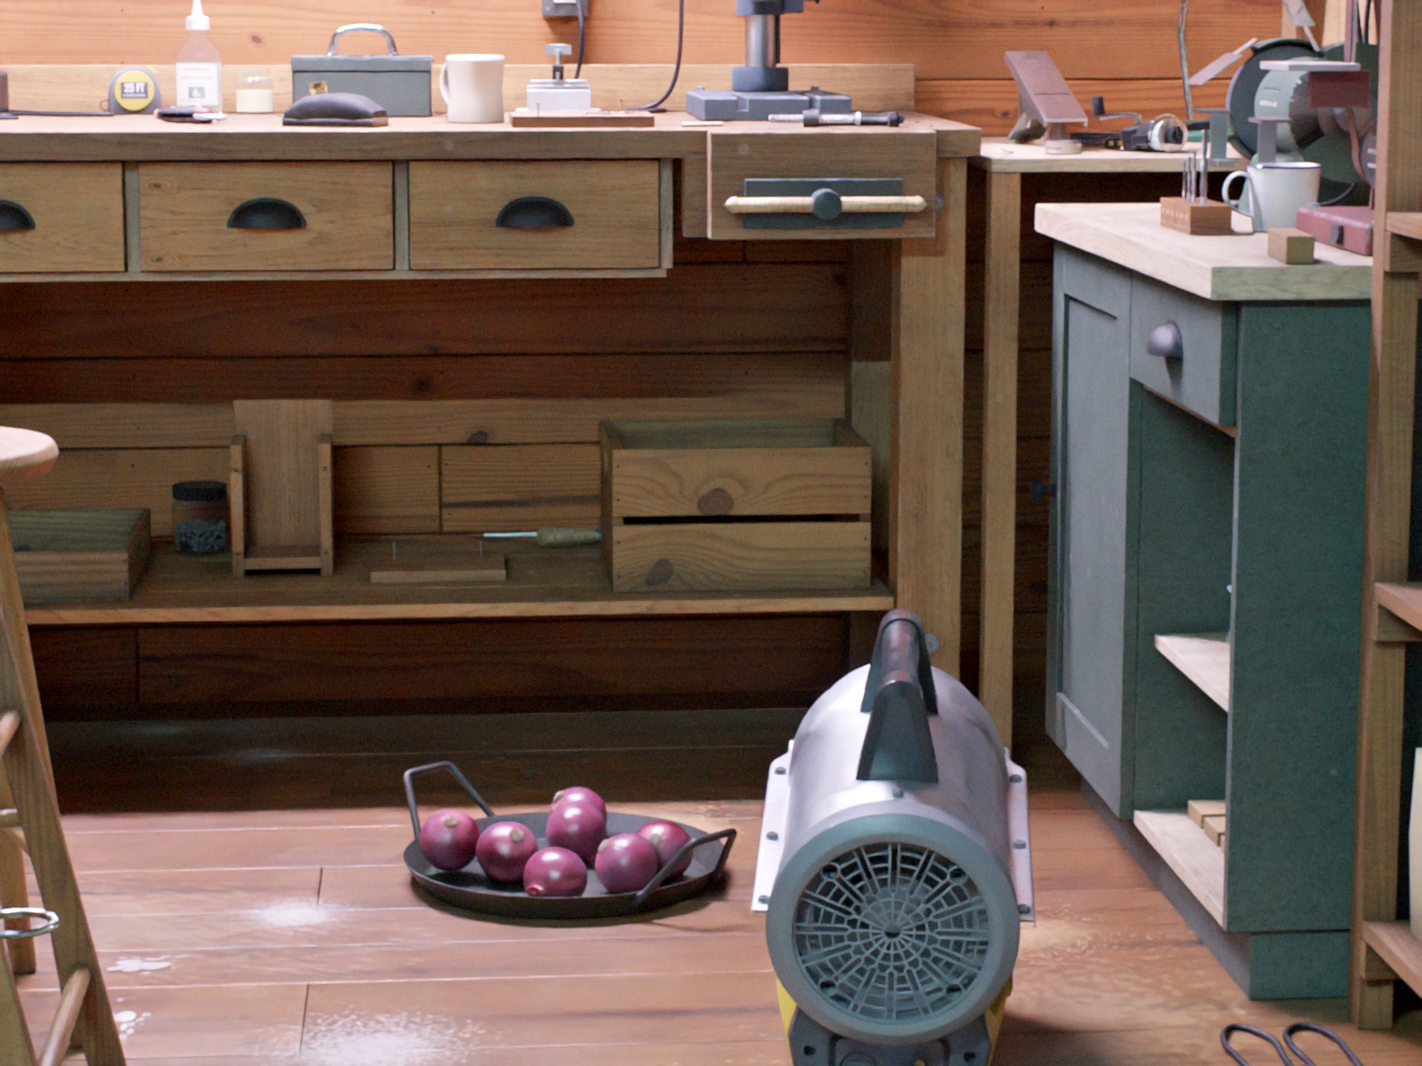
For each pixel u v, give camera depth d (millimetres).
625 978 3509
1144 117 4859
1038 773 4429
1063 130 4411
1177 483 3791
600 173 4209
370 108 4216
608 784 4367
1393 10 3170
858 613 4833
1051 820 4178
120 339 4777
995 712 4349
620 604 4324
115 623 4843
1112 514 3904
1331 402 3328
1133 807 3853
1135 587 3809
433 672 4898
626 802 4270
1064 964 3561
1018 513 4939
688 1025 3350
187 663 4862
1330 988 3441
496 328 4823
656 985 3485
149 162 4156
